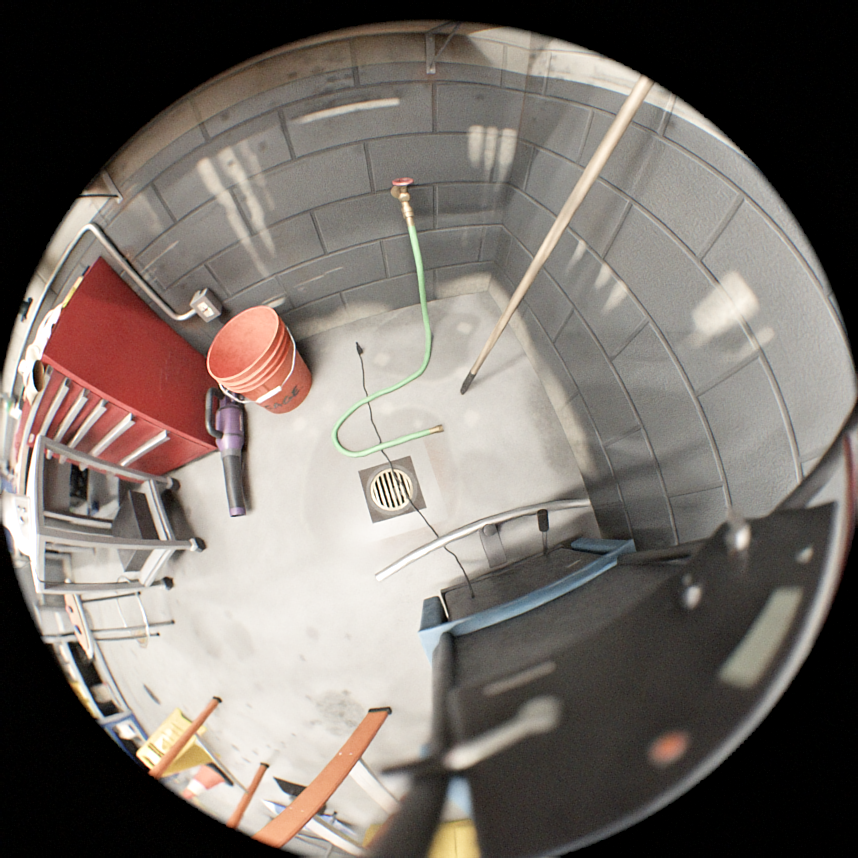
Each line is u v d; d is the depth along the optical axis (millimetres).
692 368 360
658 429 515
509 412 1019
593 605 340
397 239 791
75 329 191
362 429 1009
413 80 187
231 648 751
